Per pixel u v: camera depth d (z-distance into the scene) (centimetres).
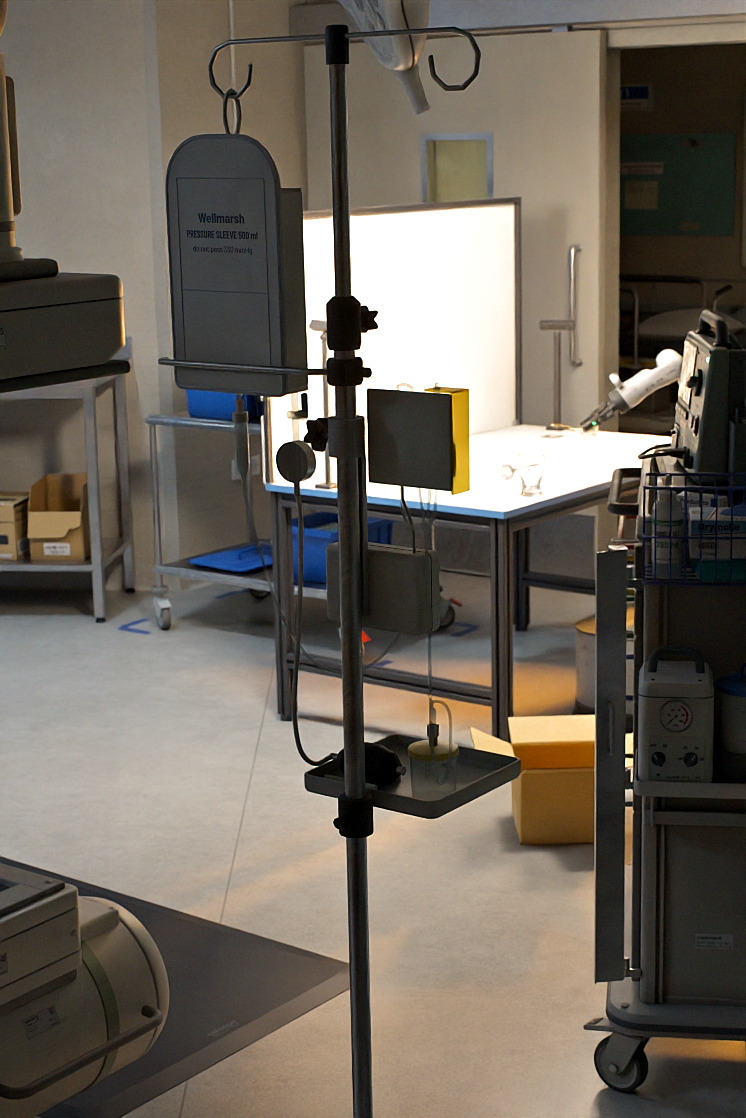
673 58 1049.3
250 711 627.9
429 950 441.6
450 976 427.8
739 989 363.7
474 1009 411.5
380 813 531.2
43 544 751.5
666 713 333.7
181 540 792.6
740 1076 380.0
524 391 779.9
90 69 757.6
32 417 790.3
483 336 687.1
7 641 722.2
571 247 749.0
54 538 750.7
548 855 497.8
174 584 797.2
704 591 348.4
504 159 765.4
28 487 796.9
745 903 359.9
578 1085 377.8
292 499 598.7
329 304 219.5
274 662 685.6
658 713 334.3
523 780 501.9
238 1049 395.3
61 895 333.7
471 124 771.4
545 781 502.1
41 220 772.5
